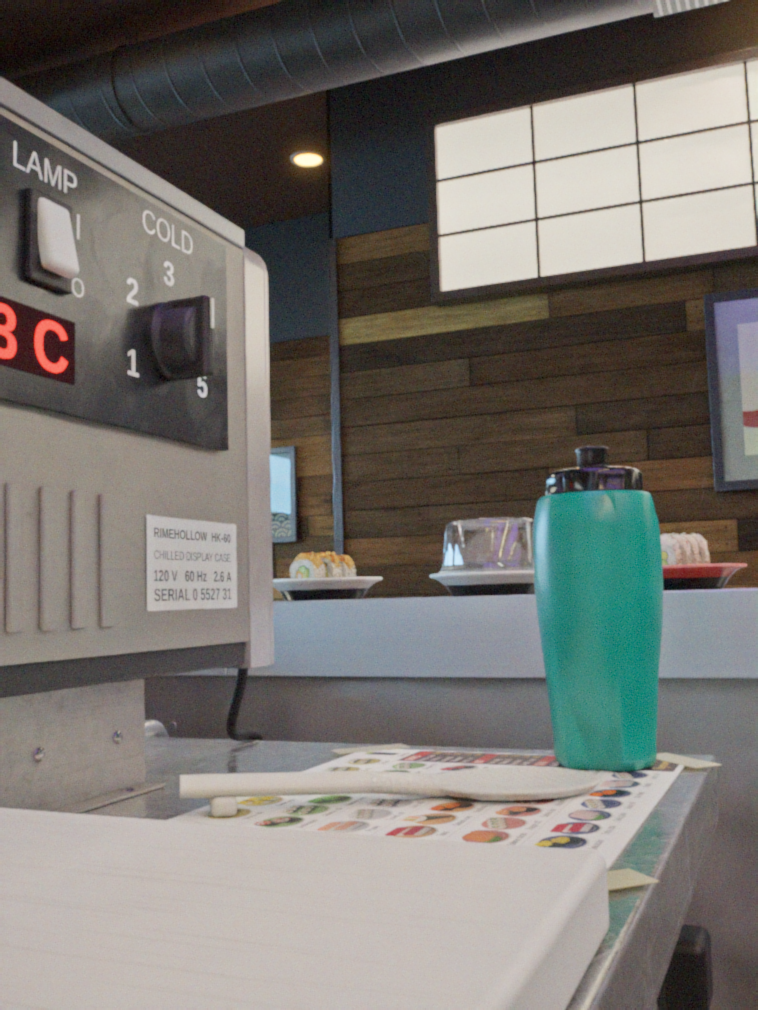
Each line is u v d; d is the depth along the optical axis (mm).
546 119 3324
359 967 205
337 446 3592
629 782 516
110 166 509
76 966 209
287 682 944
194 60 3122
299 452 5016
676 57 3222
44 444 454
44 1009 187
